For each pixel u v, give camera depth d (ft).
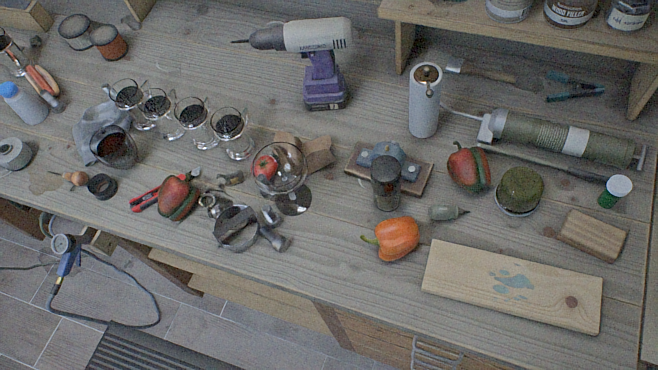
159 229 3.415
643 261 2.935
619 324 2.792
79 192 3.634
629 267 2.929
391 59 3.865
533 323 2.848
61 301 6.456
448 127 3.519
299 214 3.342
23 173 3.774
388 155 2.938
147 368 5.918
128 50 4.249
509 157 3.353
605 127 3.372
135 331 6.146
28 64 4.239
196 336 6.035
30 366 6.112
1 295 6.598
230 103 3.852
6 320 6.426
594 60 3.529
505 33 3.015
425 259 3.095
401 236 2.948
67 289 6.524
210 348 5.948
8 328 6.372
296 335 5.899
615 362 2.707
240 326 6.027
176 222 3.425
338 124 3.642
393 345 4.099
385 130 3.570
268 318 6.032
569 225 2.993
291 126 3.683
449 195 3.276
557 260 2.997
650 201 3.098
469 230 3.149
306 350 5.805
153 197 3.475
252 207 3.409
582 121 3.414
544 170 3.279
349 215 3.295
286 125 3.693
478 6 3.134
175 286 6.365
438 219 3.118
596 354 2.736
